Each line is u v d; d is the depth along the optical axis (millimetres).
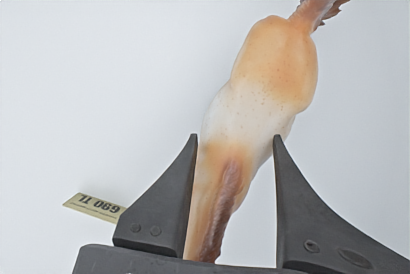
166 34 278
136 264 101
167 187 135
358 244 87
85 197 326
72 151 335
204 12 261
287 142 244
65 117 334
